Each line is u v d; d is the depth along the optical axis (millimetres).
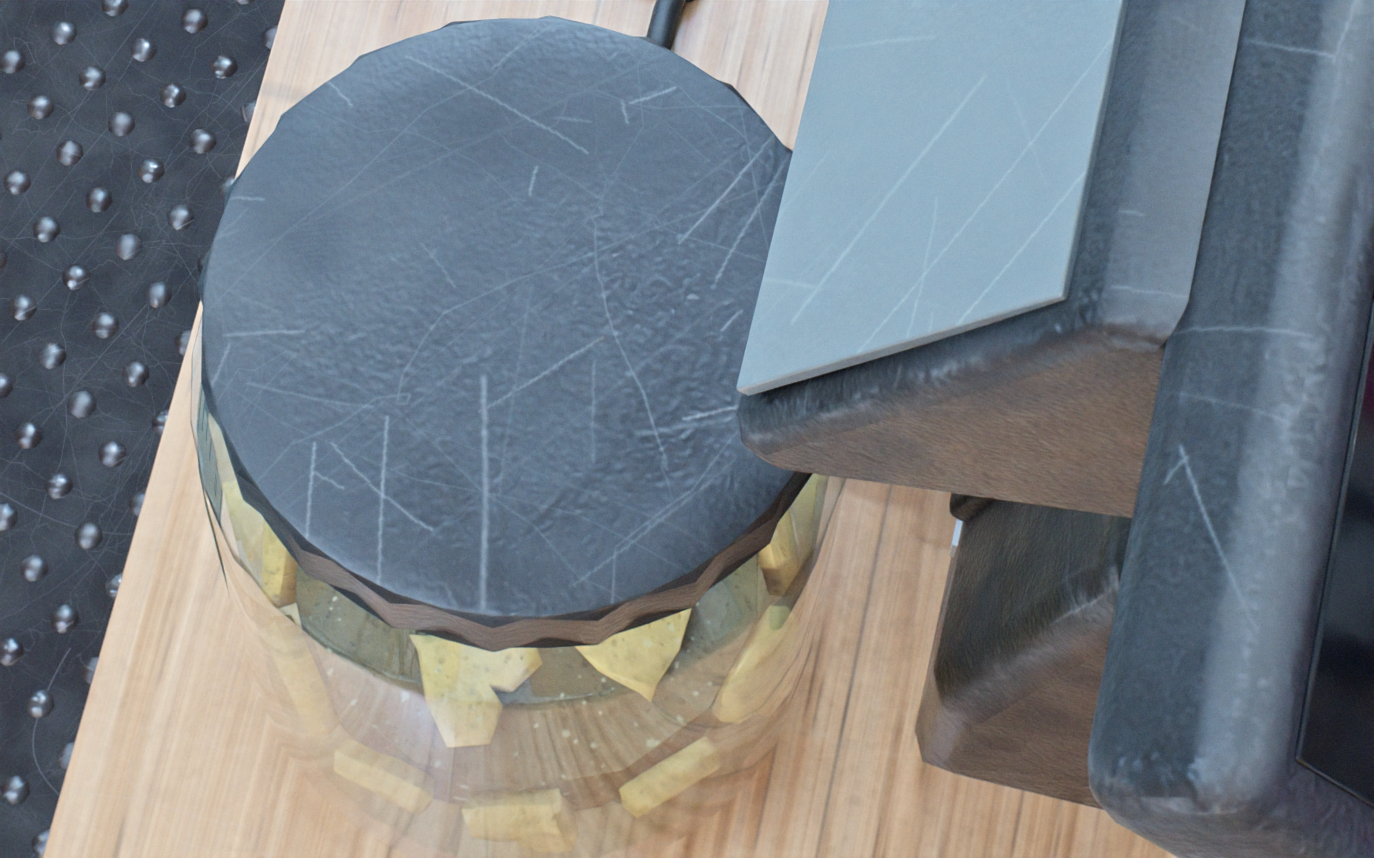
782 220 552
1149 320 475
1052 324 486
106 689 775
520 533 615
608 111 645
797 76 829
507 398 624
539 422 622
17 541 1760
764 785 766
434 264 633
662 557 613
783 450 542
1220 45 488
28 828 1706
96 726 771
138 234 1821
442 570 612
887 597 782
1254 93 481
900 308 514
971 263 504
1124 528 645
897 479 541
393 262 634
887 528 788
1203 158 481
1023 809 764
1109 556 646
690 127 643
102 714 772
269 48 1860
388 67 648
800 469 547
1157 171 483
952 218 513
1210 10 491
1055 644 672
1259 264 467
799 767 767
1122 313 476
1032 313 490
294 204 638
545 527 615
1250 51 484
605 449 620
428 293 631
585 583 611
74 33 1864
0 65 1857
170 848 761
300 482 618
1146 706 448
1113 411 498
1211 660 445
